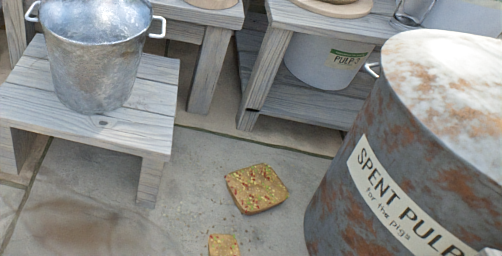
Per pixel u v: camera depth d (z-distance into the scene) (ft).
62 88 2.598
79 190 3.009
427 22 2.833
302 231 2.847
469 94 1.676
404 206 1.839
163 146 2.487
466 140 1.541
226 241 2.636
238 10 3.032
